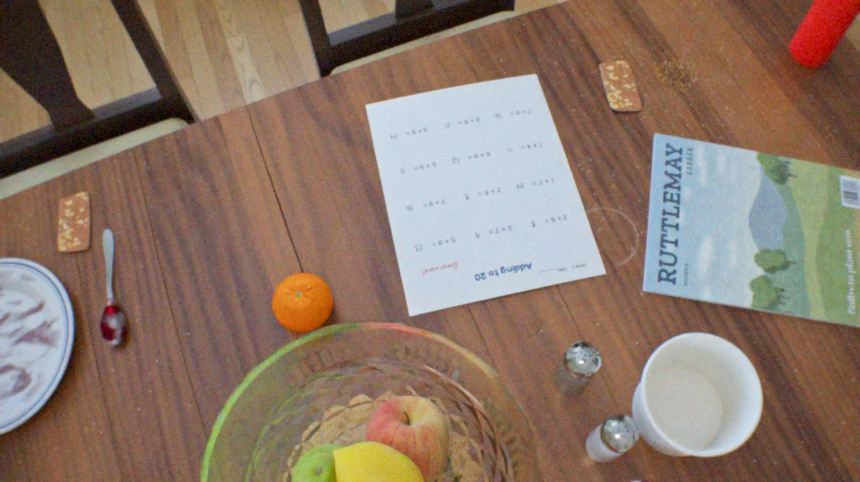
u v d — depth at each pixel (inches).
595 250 29.70
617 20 35.28
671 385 26.90
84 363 27.62
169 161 31.78
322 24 45.71
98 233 30.20
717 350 25.16
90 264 29.55
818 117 32.74
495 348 27.92
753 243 29.60
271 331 28.25
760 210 30.29
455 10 49.93
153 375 27.43
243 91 70.54
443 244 29.78
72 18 75.78
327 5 75.52
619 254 29.63
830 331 28.05
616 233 30.05
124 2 38.89
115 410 26.79
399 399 23.99
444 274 29.20
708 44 34.64
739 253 29.40
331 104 33.03
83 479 25.59
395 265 29.47
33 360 27.34
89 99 70.55
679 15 35.48
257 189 31.08
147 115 47.02
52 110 43.84
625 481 25.64
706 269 29.09
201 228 30.27
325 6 75.46
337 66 49.96
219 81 71.16
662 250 29.48
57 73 41.80
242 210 30.63
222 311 28.62
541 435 26.43
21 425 26.45
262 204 30.75
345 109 32.90
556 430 26.50
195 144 32.16
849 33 74.22
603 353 27.79
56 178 31.47
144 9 75.97
